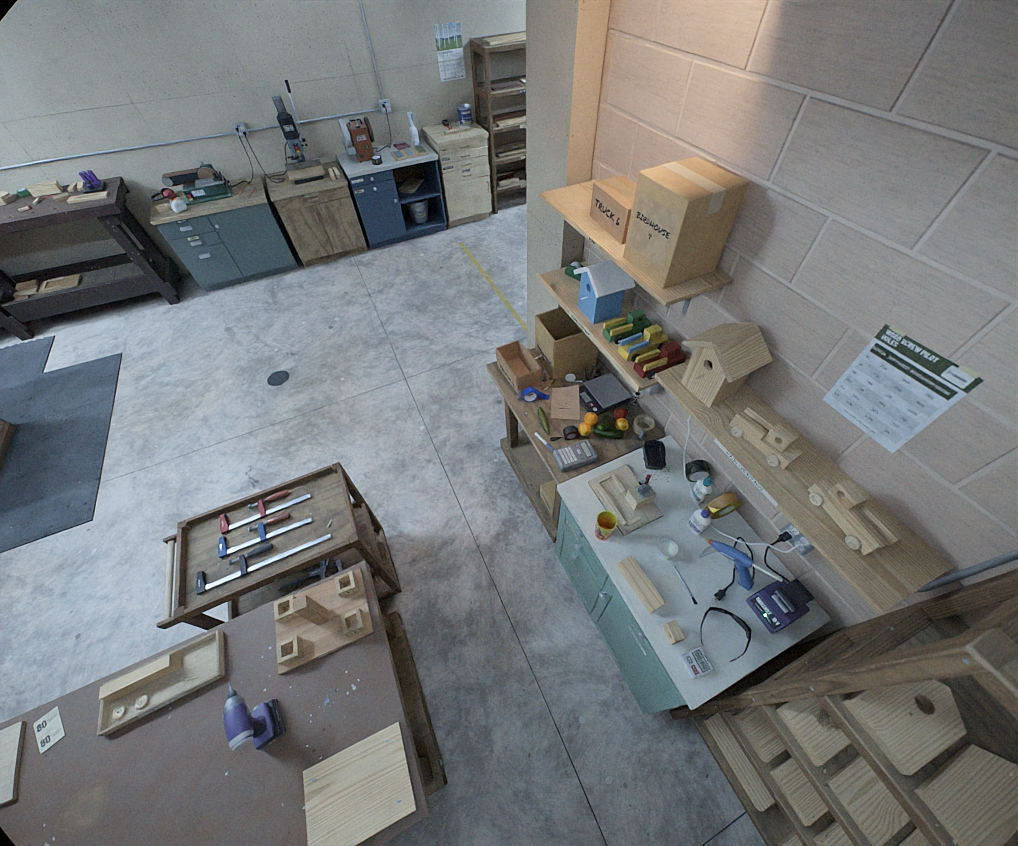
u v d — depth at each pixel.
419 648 2.298
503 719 2.093
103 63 3.404
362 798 1.269
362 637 1.546
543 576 2.523
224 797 1.297
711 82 1.206
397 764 1.314
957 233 0.855
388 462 3.051
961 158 0.815
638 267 1.407
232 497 2.905
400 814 1.245
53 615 2.464
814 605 1.536
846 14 0.893
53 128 3.534
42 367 3.756
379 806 1.257
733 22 1.099
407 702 2.004
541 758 1.997
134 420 3.361
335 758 1.328
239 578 1.723
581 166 1.817
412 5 3.925
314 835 1.225
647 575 1.617
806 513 1.178
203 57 3.603
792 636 1.475
